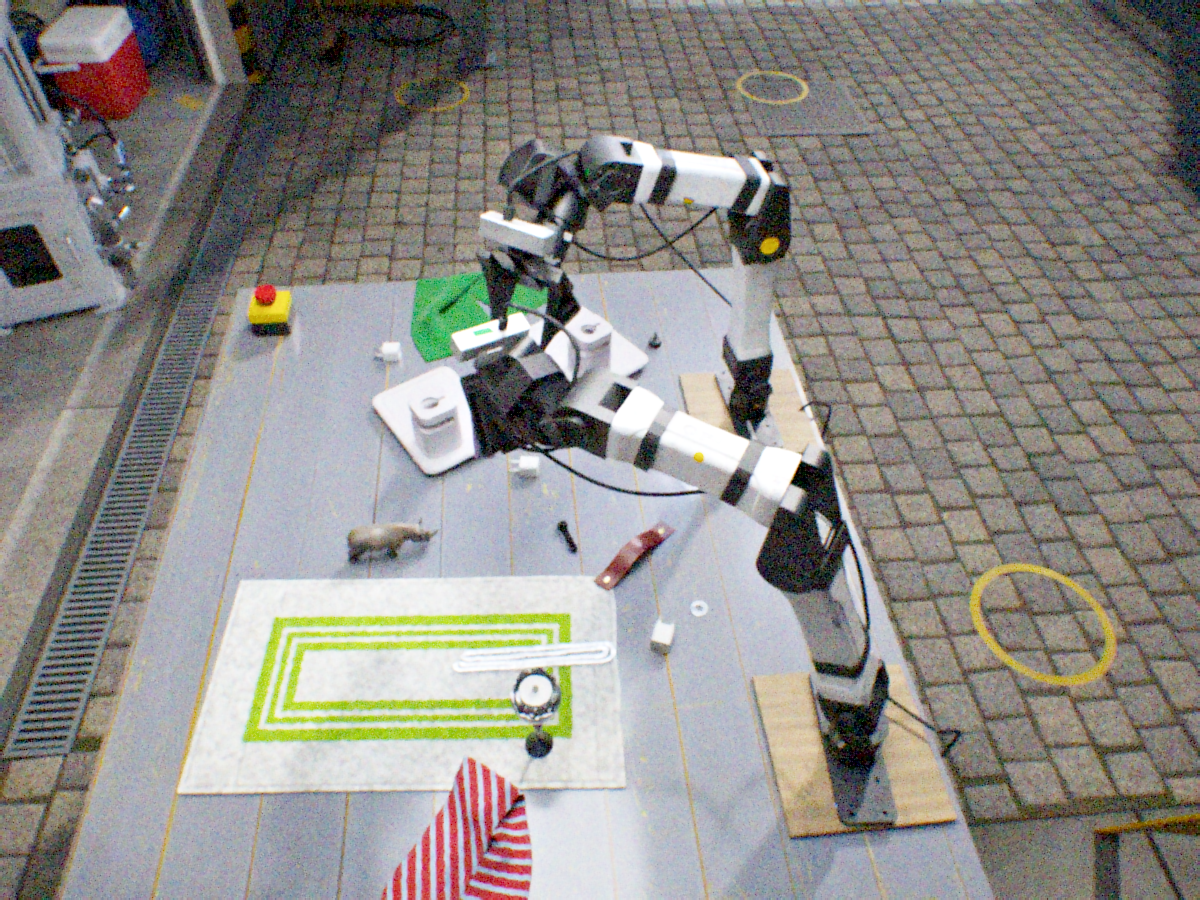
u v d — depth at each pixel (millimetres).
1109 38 4527
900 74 4169
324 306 1666
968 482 2384
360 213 3230
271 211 3226
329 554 1270
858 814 1011
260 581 1231
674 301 1700
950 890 974
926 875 985
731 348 1361
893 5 4758
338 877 970
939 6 4770
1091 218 3317
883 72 4172
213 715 1093
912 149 3657
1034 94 4043
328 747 1068
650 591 1239
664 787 1047
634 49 4286
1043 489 2372
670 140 3668
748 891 969
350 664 1145
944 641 2040
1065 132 3796
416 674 1138
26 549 2161
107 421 2469
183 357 2662
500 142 3619
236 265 2994
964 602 2116
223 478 1365
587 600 1221
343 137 3631
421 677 1135
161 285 2905
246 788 1031
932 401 2604
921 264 3085
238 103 3806
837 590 873
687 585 1247
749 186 1103
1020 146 3698
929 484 2377
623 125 3747
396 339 1604
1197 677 1991
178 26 4358
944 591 2139
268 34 4115
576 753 1069
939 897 969
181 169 3417
